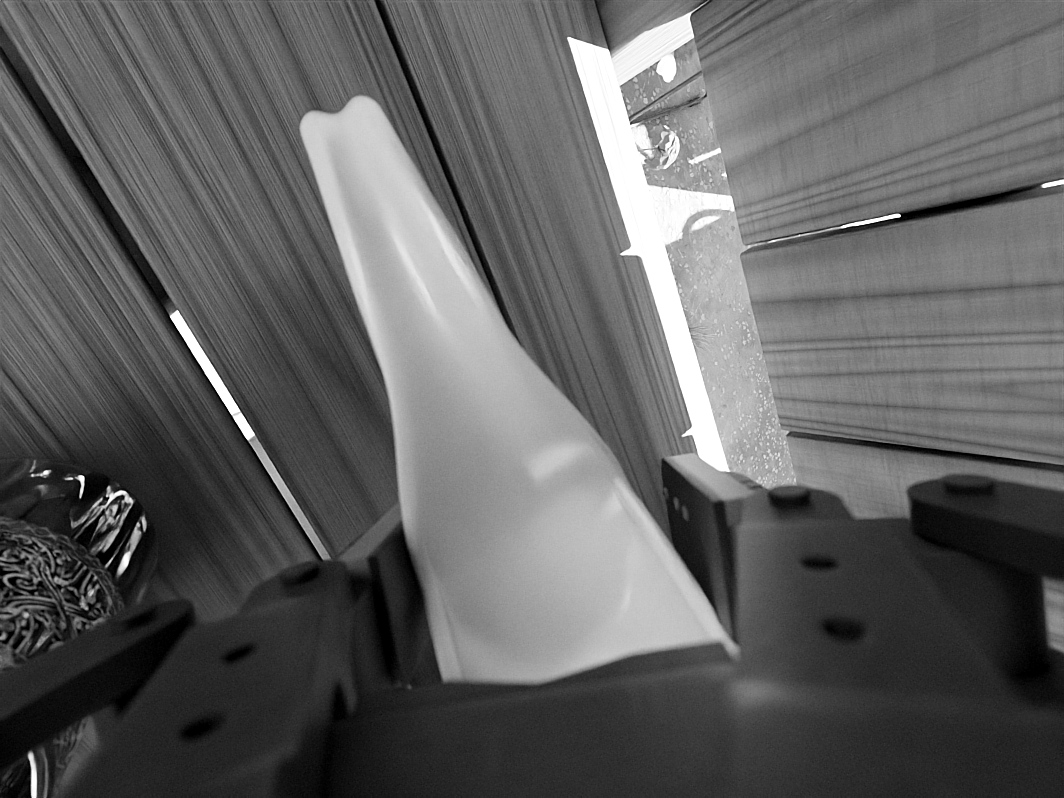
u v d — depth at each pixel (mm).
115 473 205
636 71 407
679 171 1521
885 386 313
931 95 234
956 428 293
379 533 87
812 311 326
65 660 55
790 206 306
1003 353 259
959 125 232
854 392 331
